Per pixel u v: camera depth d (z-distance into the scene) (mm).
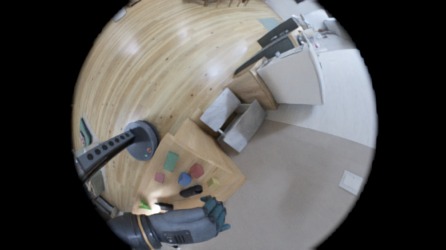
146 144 605
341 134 138
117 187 508
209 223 67
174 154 252
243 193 382
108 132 476
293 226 91
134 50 433
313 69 188
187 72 811
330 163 142
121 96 529
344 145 107
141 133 572
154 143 652
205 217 74
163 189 263
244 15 785
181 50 711
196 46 758
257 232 157
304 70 232
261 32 993
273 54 439
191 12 516
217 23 727
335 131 174
